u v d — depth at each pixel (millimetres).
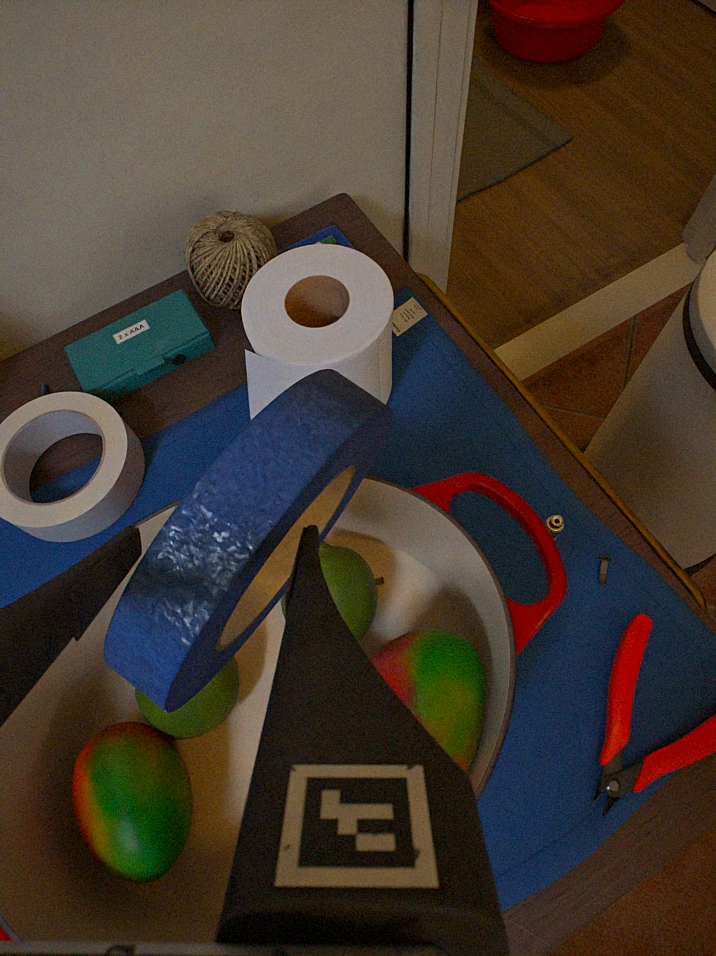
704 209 1411
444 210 732
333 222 593
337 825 76
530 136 1675
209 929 334
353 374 421
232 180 563
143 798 330
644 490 963
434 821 77
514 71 1801
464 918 67
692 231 1470
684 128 1661
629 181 1598
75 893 329
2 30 388
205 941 317
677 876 990
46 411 482
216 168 544
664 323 1415
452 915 66
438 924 67
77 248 534
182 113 490
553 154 1655
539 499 464
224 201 576
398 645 333
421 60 546
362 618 387
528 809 383
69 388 536
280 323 416
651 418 869
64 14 398
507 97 1741
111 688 420
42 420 484
